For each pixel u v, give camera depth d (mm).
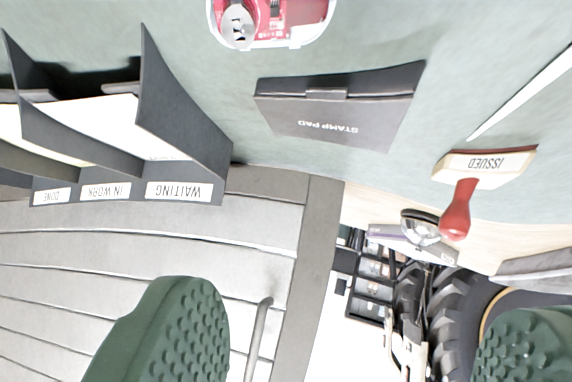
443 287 2416
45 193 439
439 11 129
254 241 434
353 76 155
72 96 229
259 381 498
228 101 215
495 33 136
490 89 159
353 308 6880
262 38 140
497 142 194
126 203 474
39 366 656
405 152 228
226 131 293
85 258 532
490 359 58
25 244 571
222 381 94
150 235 482
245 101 210
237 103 216
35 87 201
